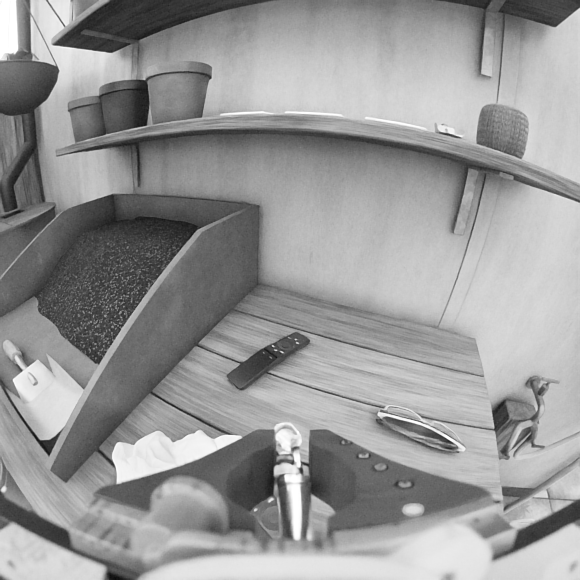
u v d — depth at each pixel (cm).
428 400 38.9
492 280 48.6
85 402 24.8
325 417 36.5
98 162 74.3
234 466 7.5
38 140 83.9
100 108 46.5
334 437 10.6
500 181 39.2
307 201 57.0
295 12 36.6
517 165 22.1
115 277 47.4
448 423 34.6
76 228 62.9
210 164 60.7
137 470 23.9
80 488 21.0
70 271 54.1
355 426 35.2
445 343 51.7
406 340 52.4
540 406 45.6
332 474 8.6
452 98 36.1
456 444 31.2
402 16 31.0
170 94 35.7
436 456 29.9
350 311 60.4
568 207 34.5
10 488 50.7
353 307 64.8
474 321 54.2
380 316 59.4
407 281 56.7
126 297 44.8
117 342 29.8
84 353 39.8
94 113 46.0
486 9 23.1
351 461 7.9
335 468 8.4
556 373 49.3
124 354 30.8
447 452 30.2
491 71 29.2
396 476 6.4
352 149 48.3
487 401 37.6
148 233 58.7
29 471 20.0
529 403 56.4
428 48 32.8
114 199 72.9
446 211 46.9
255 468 8.8
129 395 32.5
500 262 46.2
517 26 23.2
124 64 53.3
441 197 46.0
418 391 40.7
